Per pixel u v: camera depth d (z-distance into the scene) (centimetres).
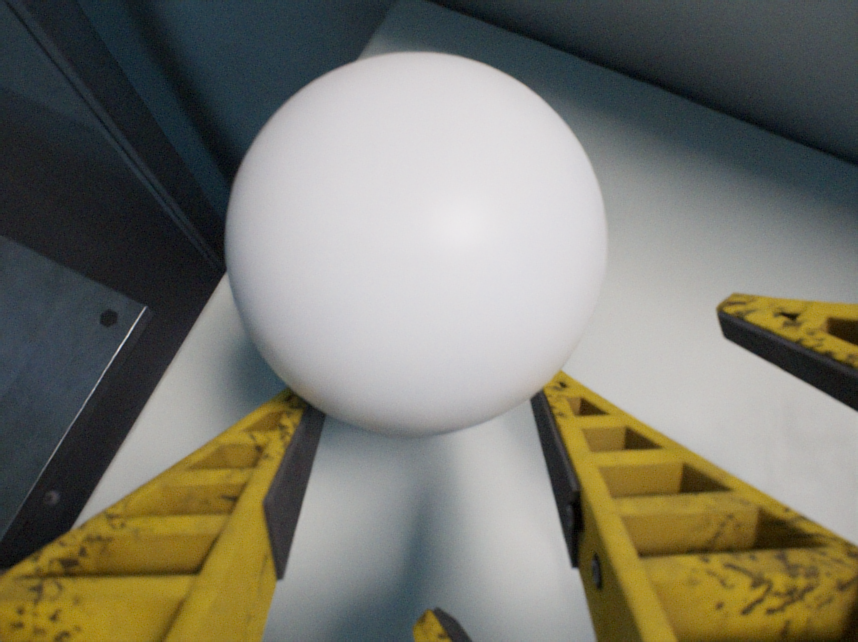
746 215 20.8
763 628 6.8
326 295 7.8
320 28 28.8
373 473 18.1
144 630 6.9
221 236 52.9
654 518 7.7
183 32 34.4
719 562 6.7
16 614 6.8
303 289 7.9
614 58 22.8
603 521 7.6
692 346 19.4
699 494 7.9
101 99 33.8
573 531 8.4
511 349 8.2
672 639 5.8
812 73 19.6
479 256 7.6
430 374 8.0
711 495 7.9
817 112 20.9
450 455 18.3
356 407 8.7
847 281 20.1
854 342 9.6
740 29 19.4
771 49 19.6
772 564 6.6
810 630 6.8
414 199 7.6
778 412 18.7
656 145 21.7
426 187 7.6
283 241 8.0
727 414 18.7
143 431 18.4
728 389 19.0
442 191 7.6
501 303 7.8
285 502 9.3
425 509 17.8
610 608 7.0
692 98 22.8
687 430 18.6
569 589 17.2
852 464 18.3
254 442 10.1
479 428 18.6
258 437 10.2
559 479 9.4
